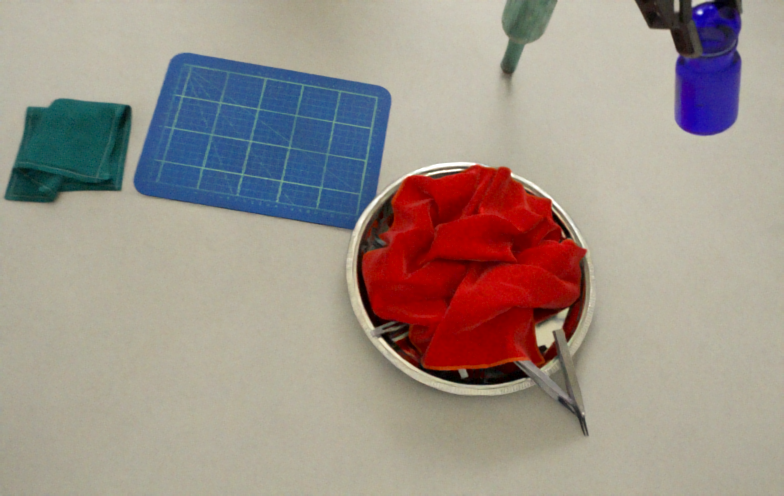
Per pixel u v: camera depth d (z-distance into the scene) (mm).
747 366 986
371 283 932
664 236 1050
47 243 962
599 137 1103
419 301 935
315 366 933
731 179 1096
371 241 999
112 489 857
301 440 897
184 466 874
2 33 1077
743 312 1016
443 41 1144
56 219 976
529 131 1096
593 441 929
